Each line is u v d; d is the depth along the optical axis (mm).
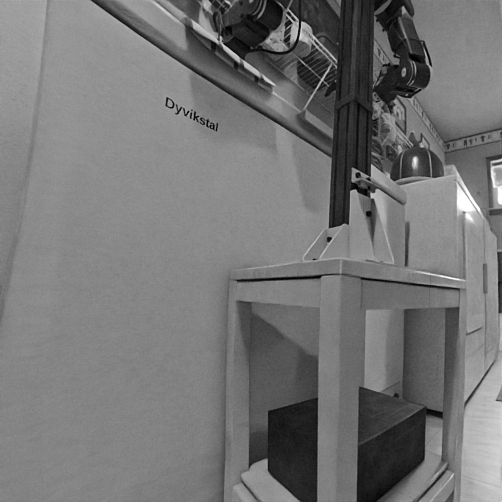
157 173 396
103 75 346
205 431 443
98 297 334
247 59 1190
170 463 394
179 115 424
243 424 462
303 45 1206
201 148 457
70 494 313
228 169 504
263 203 574
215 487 450
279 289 369
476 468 743
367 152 560
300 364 647
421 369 1175
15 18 659
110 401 340
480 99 2956
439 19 2059
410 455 480
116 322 348
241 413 461
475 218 1504
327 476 275
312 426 427
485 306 1706
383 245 518
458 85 2777
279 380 590
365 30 574
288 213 634
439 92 2910
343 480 273
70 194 317
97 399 330
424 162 1311
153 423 378
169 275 409
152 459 375
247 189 541
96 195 335
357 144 542
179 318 419
